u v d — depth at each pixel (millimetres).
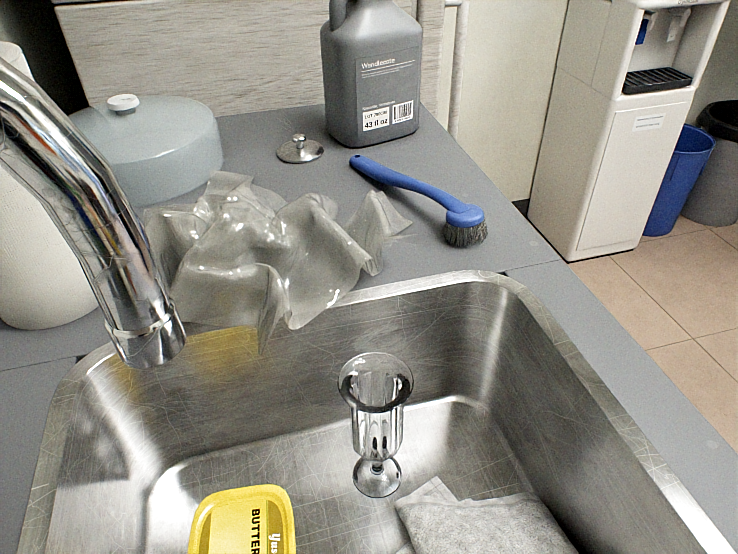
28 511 368
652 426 414
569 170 1868
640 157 1759
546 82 1875
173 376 517
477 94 1831
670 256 2038
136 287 181
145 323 190
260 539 458
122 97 698
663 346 1690
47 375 463
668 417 420
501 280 547
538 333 502
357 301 527
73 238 164
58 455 401
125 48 837
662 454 396
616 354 471
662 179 1858
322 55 745
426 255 584
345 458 585
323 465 579
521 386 548
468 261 575
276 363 543
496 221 633
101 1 798
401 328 563
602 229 1924
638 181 1824
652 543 388
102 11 798
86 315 520
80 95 1137
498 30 1711
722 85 2095
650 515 386
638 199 1879
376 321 548
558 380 480
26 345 490
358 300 527
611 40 1551
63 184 152
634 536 407
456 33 1006
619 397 436
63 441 410
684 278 1938
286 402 579
